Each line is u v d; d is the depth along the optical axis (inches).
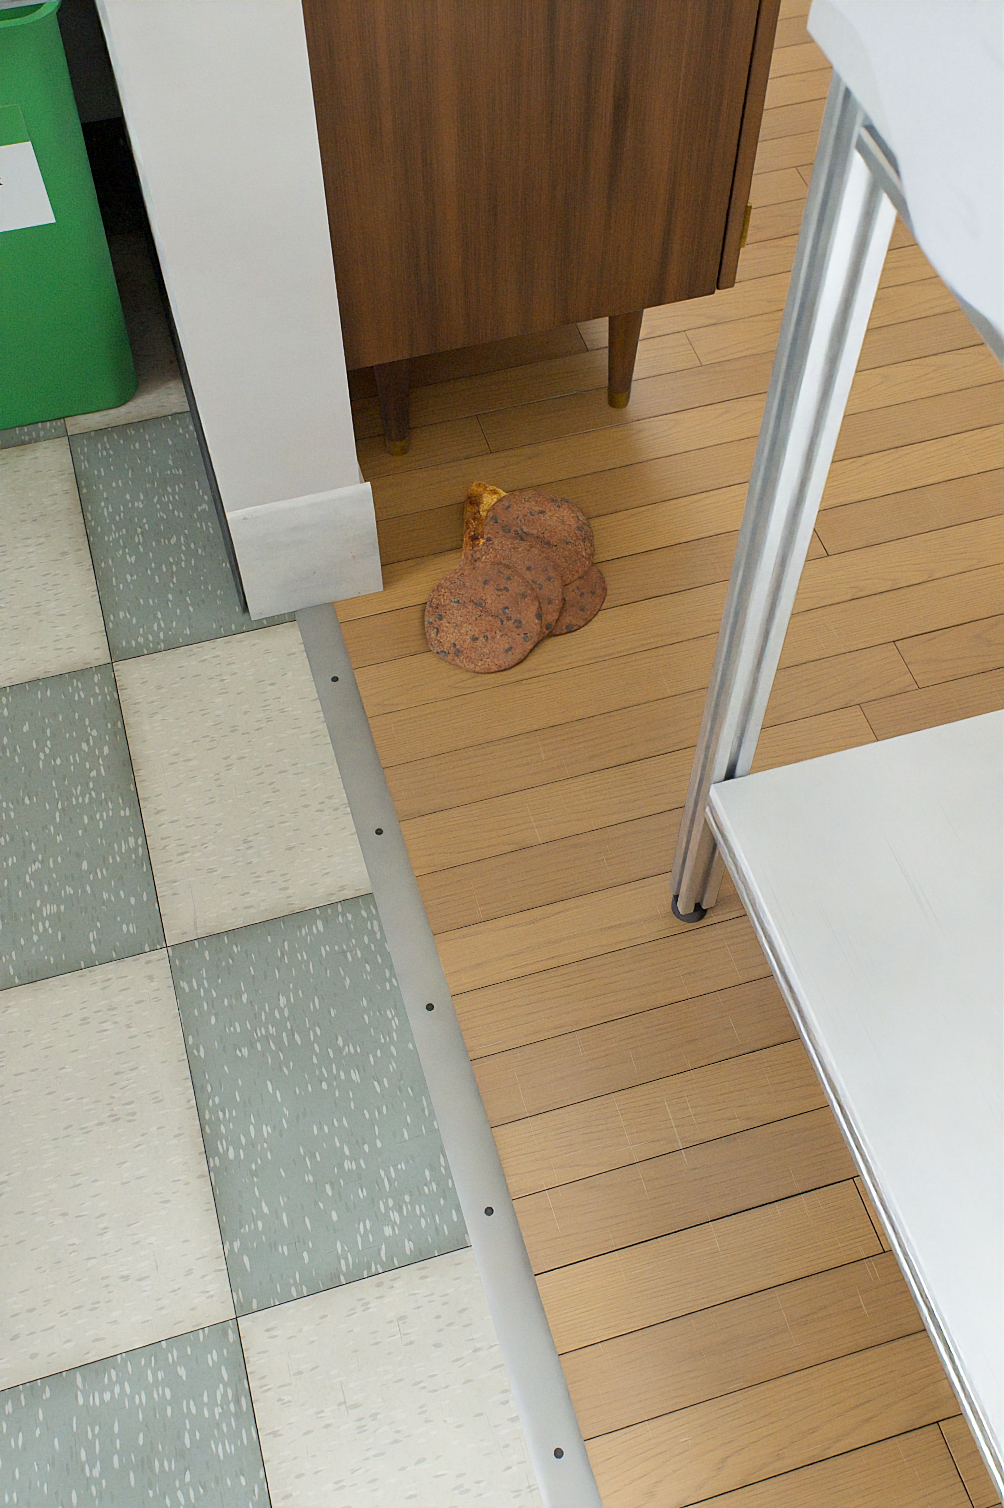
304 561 53.52
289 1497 39.51
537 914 48.77
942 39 18.52
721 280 54.15
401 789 51.39
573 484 59.10
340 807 51.01
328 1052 46.20
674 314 64.46
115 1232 43.25
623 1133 44.79
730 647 36.96
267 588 54.14
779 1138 44.70
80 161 51.95
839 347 28.23
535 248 50.44
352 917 48.73
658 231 51.39
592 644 54.79
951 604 55.76
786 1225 43.31
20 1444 40.24
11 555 57.14
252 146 39.94
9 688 53.75
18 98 48.98
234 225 41.76
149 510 58.39
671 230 51.52
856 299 27.20
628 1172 44.15
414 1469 39.86
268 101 39.03
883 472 59.40
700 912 48.10
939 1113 35.91
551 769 51.83
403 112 44.84
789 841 39.99
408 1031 46.57
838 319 27.86
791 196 68.73
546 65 44.96
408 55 43.40
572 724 52.85
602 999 47.14
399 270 49.54
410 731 52.70
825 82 73.43
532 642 53.98
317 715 53.09
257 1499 39.49
